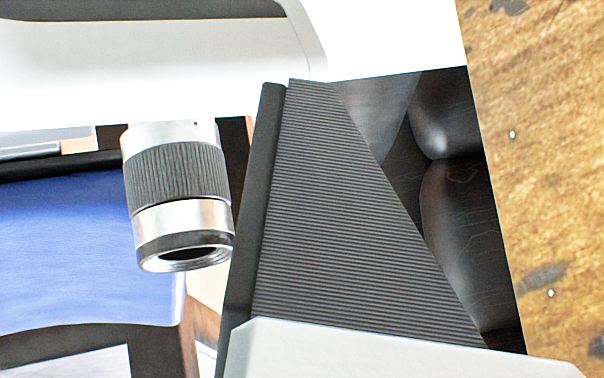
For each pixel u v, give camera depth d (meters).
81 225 0.699
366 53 0.665
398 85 0.856
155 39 0.497
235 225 2.081
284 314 0.098
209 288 4.303
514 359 0.093
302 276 0.101
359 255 0.103
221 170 0.609
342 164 0.111
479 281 1.033
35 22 0.485
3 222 0.688
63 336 1.491
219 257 0.618
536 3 0.499
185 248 0.590
